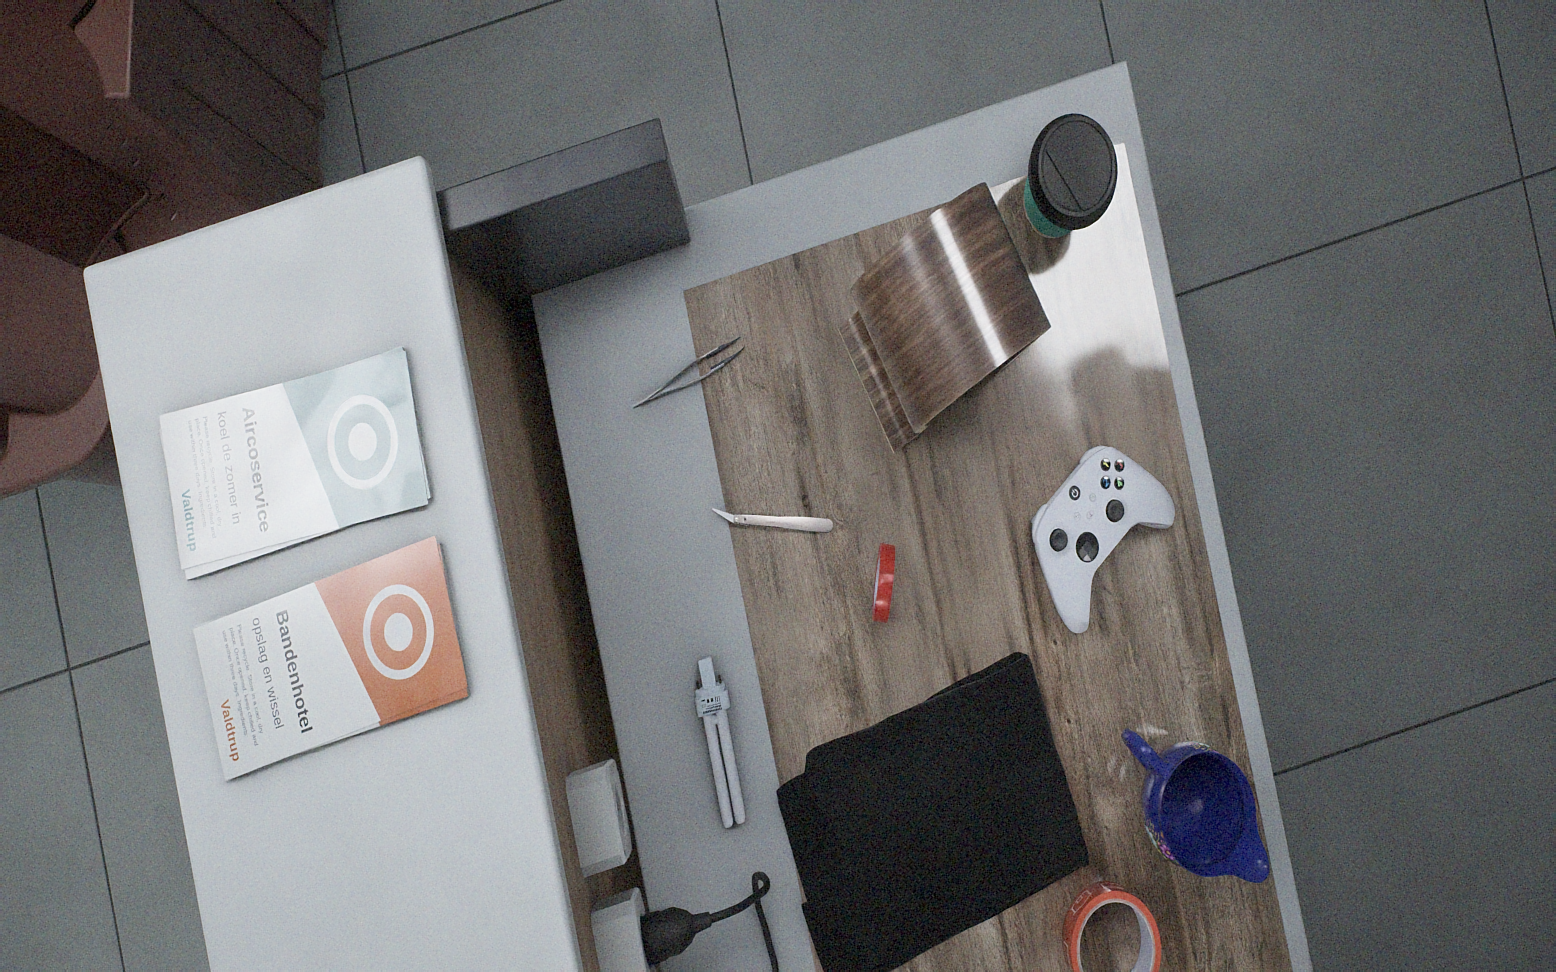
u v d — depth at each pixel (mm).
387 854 1226
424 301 1239
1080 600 1538
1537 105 2351
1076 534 1534
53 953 2316
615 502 1584
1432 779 2321
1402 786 2321
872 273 1340
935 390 1330
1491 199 2347
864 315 1375
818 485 1584
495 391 1432
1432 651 2327
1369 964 2313
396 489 1223
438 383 1237
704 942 1571
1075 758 1575
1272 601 2329
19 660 2329
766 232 1593
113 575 2333
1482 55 2354
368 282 1240
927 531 1583
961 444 1585
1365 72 2353
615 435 1586
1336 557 2331
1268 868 1446
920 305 1321
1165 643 1579
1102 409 1586
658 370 1588
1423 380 2339
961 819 1560
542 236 1378
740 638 1580
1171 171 2349
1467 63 2353
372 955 1224
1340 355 2340
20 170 1759
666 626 1581
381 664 1219
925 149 1595
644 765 1576
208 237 1241
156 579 1233
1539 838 2318
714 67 2355
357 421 1225
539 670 1374
